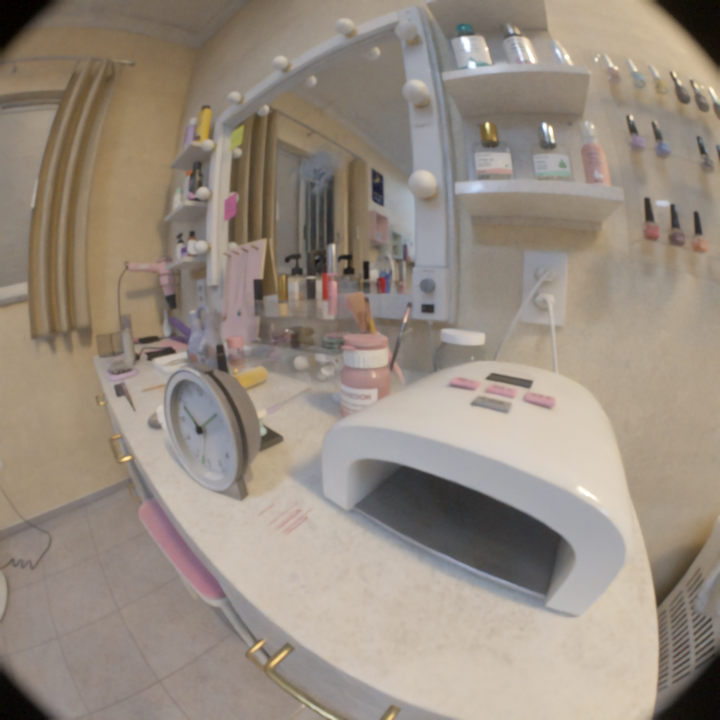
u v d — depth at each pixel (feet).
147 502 1.632
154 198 3.281
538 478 0.281
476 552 0.416
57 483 2.321
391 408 0.505
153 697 0.634
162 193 3.370
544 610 0.266
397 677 0.213
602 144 0.734
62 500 2.346
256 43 1.791
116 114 2.091
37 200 1.555
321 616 0.325
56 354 2.408
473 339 1.143
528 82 0.654
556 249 1.086
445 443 0.372
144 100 2.358
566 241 1.043
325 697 0.778
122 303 3.259
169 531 1.413
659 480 0.841
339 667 0.234
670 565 0.663
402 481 0.659
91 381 2.944
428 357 1.648
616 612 0.186
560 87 0.593
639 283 0.842
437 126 1.100
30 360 2.030
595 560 0.216
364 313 1.248
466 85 0.814
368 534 0.515
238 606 0.660
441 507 0.555
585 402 0.492
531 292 0.994
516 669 0.179
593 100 0.639
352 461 0.522
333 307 1.330
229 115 2.020
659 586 0.683
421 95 0.986
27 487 1.815
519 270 1.231
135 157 2.733
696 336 0.648
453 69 1.001
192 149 2.260
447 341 1.206
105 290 2.976
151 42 1.711
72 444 2.640
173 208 2.696
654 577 0.743
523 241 1.179
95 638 0.899
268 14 1.559
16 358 1.817
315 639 0.281
